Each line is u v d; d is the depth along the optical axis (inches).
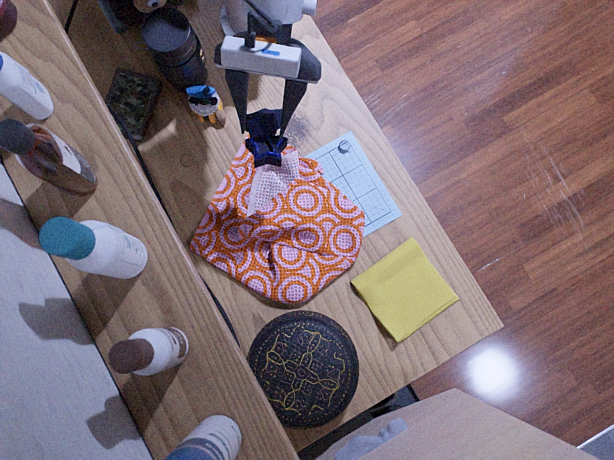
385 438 30.21
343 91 38.27
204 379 22.18
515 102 74.62
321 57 38.66
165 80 38.38
